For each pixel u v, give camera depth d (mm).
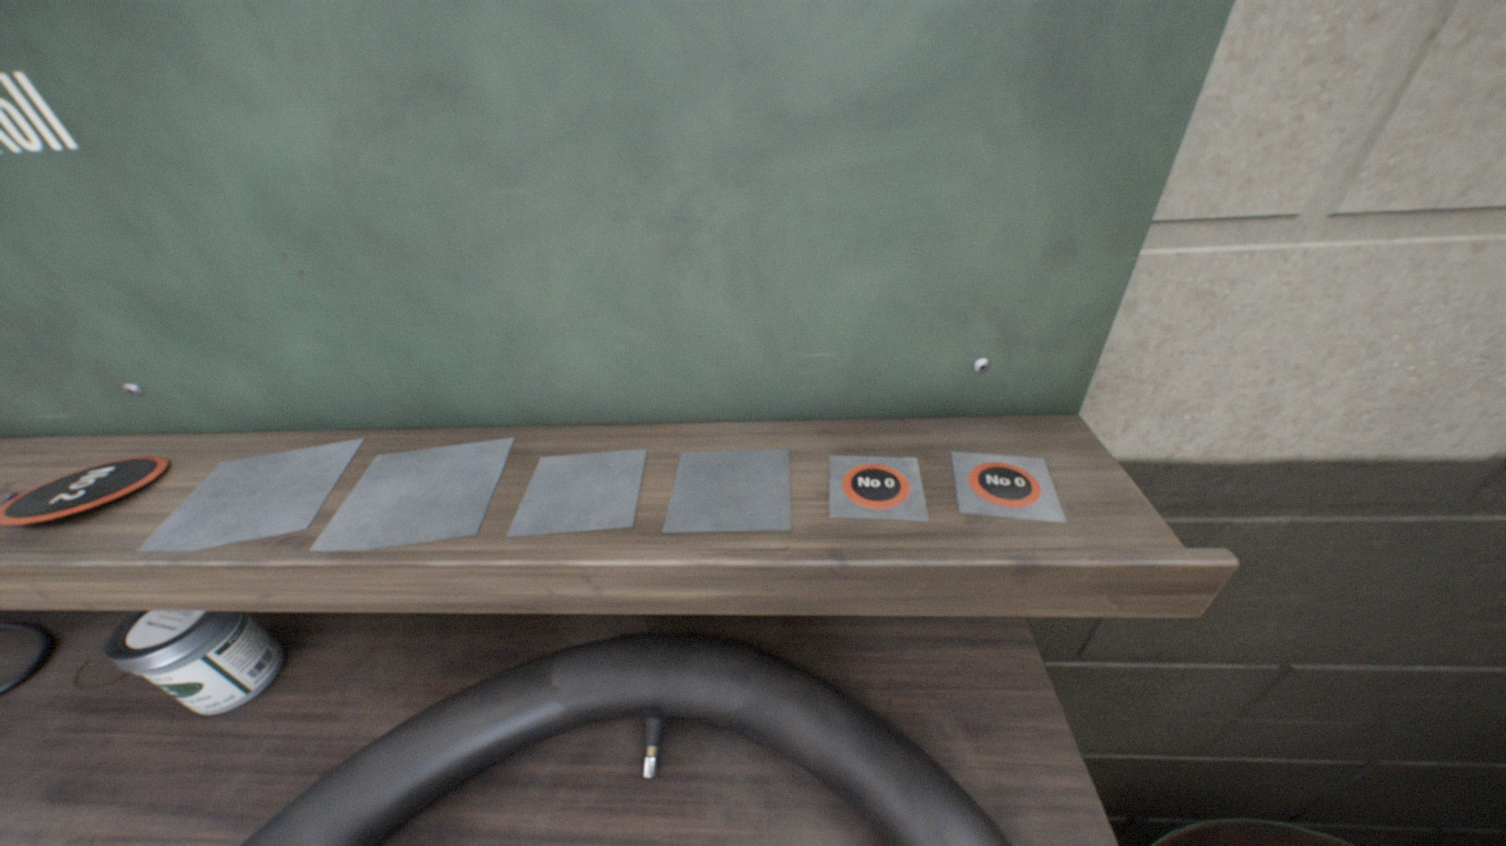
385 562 209
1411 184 247
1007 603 204
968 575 195
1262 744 581
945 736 362
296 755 377
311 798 306
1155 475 360
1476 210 254
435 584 214
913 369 276
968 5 186
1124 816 733
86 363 299
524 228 241
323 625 466
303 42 203
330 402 308
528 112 213
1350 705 524
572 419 307
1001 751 352
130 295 272
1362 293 279
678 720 381
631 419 305
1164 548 192
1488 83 223
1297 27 215
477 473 275
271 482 280
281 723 397
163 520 261
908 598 205
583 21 194
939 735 362
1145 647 482
